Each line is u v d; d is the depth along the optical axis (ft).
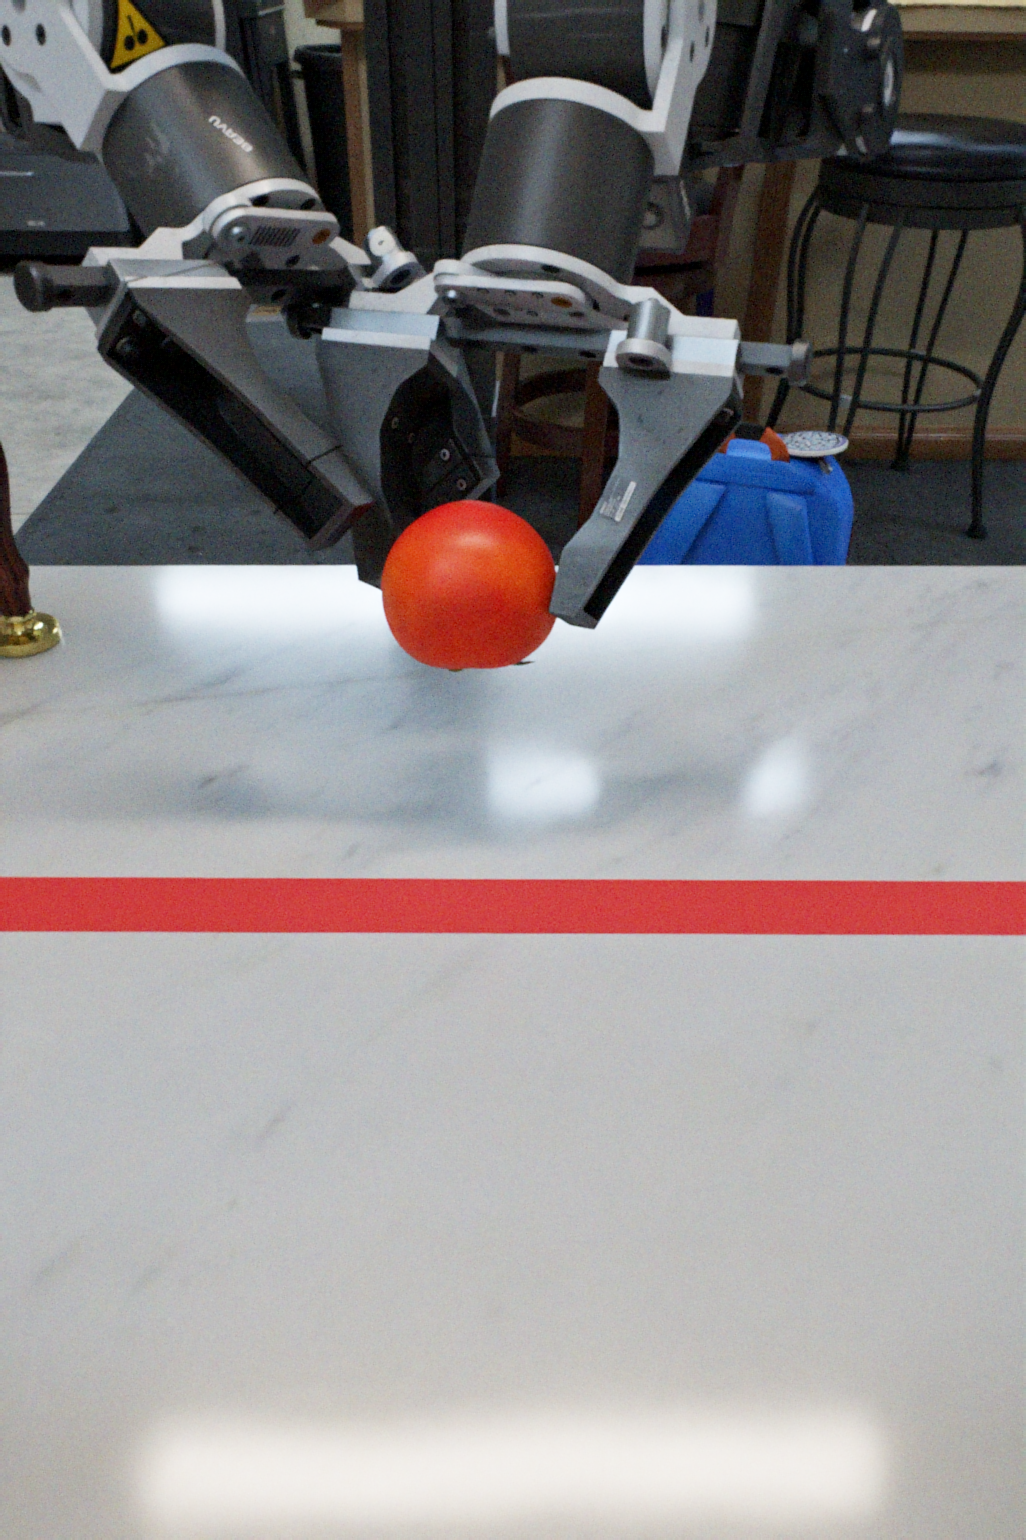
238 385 1.043
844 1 1.484
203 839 1.214
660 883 1.166
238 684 1.467
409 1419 0.740
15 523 7.740
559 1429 0.737
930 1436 0.736
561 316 1.179
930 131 6.323
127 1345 0.776
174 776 1.304
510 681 1.483
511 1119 0.930
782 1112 0.940
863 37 1.526
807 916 1.130
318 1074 0.964
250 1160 0.895
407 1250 0.836
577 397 8.573
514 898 1.145
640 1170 0.893
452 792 1.287
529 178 1.095
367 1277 0.819
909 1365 0.773
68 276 1.003
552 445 7.249
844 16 1.495
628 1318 0.797
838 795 1.293
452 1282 0.816
